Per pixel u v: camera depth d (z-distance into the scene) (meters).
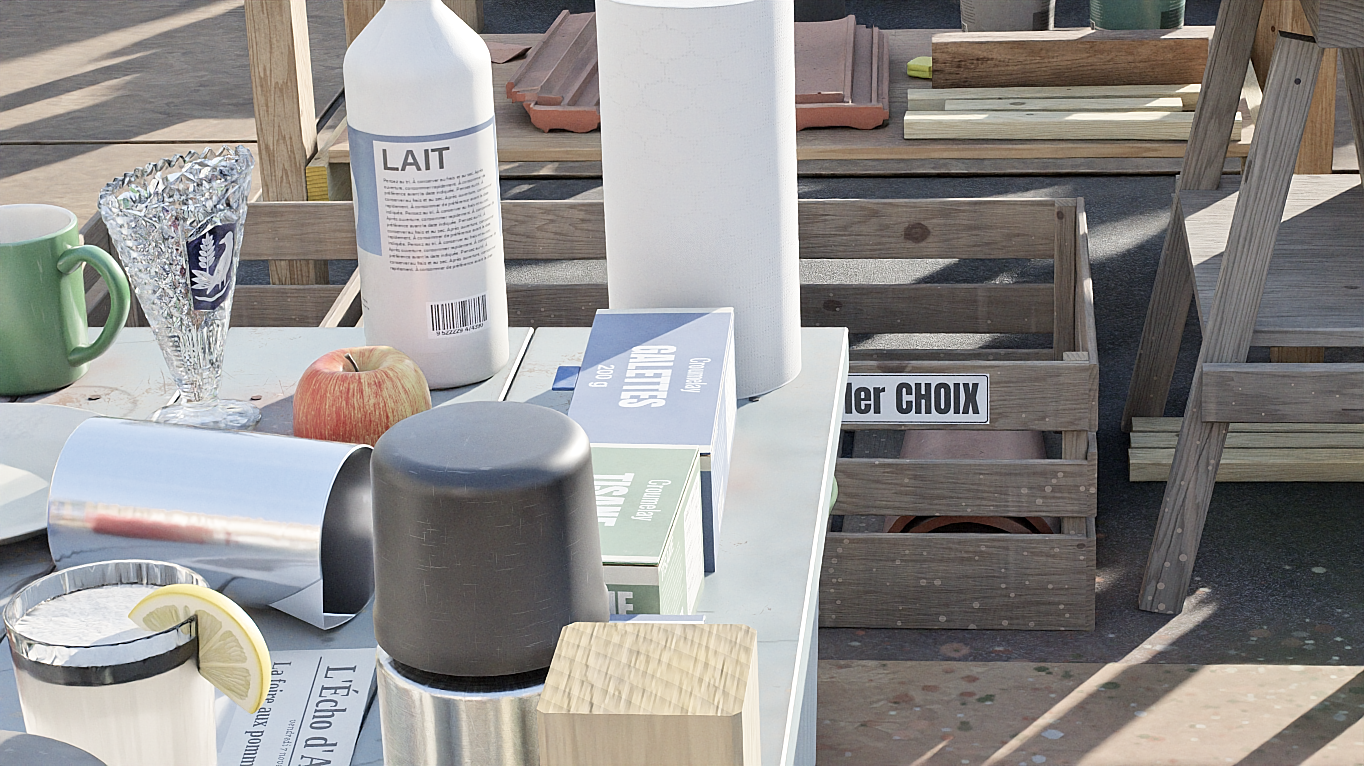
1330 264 3.122
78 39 5.556
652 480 1.342
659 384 1.486
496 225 1.660
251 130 4.901
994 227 3.435
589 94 3.813
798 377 1.668
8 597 1.425
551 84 3.821
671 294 1.617
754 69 1.577
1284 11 3.558
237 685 1.039
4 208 1.717
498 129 3.759
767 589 1.401
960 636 3.011
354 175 1.645
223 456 1.369
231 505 1.354
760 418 1.611
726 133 1.581
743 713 0.556
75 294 1.687
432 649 0.884
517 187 4.567
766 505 1.496
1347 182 3.395
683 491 1.331
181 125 4.950
